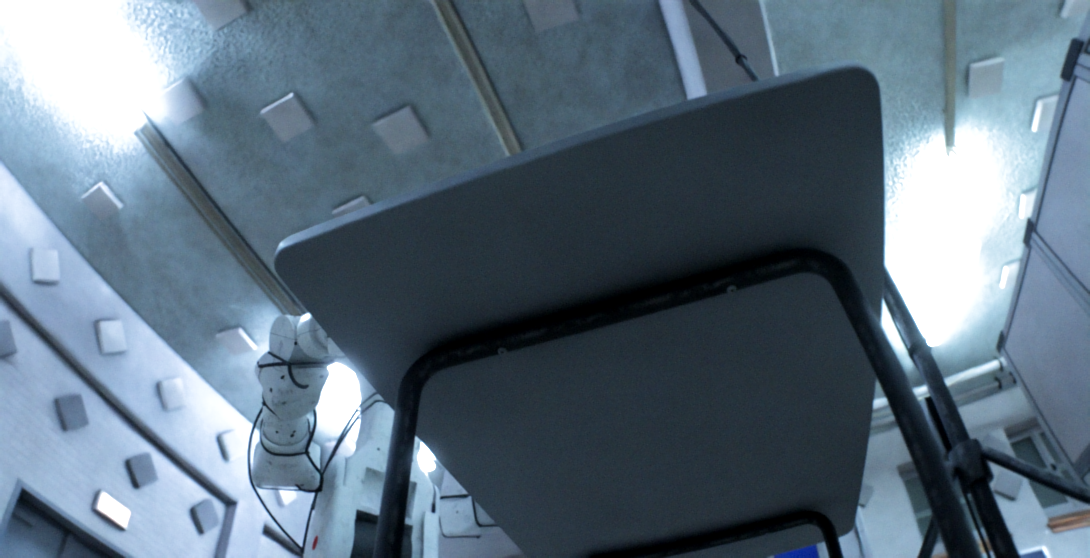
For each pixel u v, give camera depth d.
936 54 3.625
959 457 0.826
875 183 0.548
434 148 4.440
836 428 0.841
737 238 0.606
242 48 3.866
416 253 0.629
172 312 5.657
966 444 0.825
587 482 0.935
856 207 0.570
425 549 1.177
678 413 0.810
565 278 0.649
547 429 0.837
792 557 2.302
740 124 0.516
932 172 4.341
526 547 1.101
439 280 0.654
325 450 7.226
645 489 0.951
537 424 0.829
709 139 0.529
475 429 0.839
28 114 4.091
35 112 4.086
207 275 5.321
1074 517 5.114
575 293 0.663
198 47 3.839
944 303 5.376
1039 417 1.963
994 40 3.476
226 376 6.310
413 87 4.103
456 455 0.885
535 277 0.649
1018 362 2.087
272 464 1.107
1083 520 5.075
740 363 0.739
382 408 1.320
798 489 0.965
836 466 0.917
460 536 1.515
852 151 0.526
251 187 4.675
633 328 0.699
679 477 0.926
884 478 6.561
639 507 0.993
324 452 7.258
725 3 2.877
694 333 0.703
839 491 0.978
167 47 3.820
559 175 0.562
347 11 3.712
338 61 3.961
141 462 5.335
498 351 0.685
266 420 1.059
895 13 3.462
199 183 4.626
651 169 0.554
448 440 0.859
